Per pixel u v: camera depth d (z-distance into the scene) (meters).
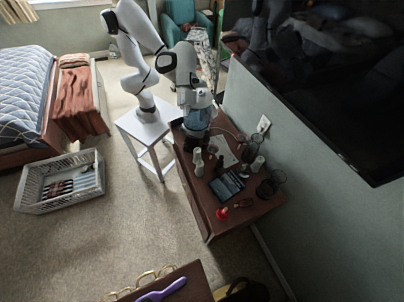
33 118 1.538
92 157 1.915
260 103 0.910
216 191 0.895
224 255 1.392
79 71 2.059
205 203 0.872
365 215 0.577
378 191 0.520
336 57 0.427
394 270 0.545
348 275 0.716
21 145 1.498
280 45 0.567
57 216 1.537
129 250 1.396
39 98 1.732
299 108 0.572
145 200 1.643
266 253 1.377
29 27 2.599
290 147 0.804
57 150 1.656
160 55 0.678
